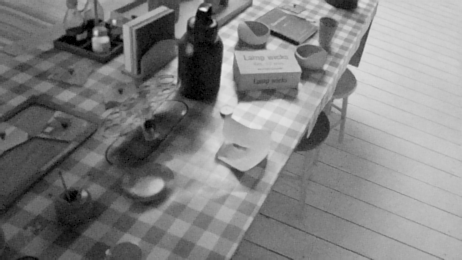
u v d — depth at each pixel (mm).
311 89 1390
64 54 1231
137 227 856
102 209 869
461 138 2577
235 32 1564
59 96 1093
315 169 2073
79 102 1093
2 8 2494
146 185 939
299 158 2107
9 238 779
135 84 1201
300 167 2059
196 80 1157
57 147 960
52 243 790
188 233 873
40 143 958
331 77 1477
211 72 1164
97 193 896
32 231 799
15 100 1047
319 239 1758
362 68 2960
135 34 1149
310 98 1348
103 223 846
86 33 1297
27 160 915
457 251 1881
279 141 1156
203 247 856
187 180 978
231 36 1535
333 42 1686
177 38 1385
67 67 1181
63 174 913
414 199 2072
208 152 1062
